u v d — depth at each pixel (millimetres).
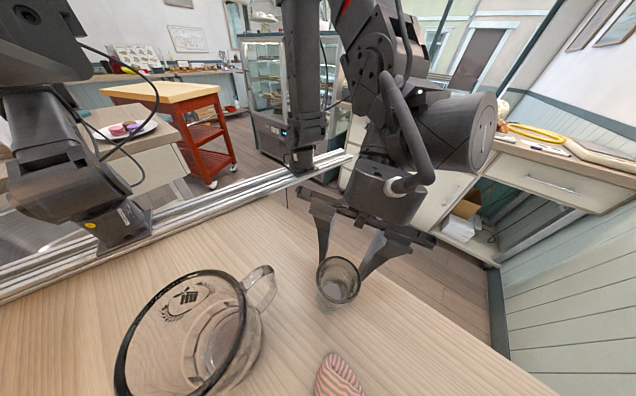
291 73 282
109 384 151
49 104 223
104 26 1833
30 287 199
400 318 210
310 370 170
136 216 248
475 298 1020
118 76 1802
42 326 178
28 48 58
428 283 1084
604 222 655
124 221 231
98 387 148
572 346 557
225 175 1886
